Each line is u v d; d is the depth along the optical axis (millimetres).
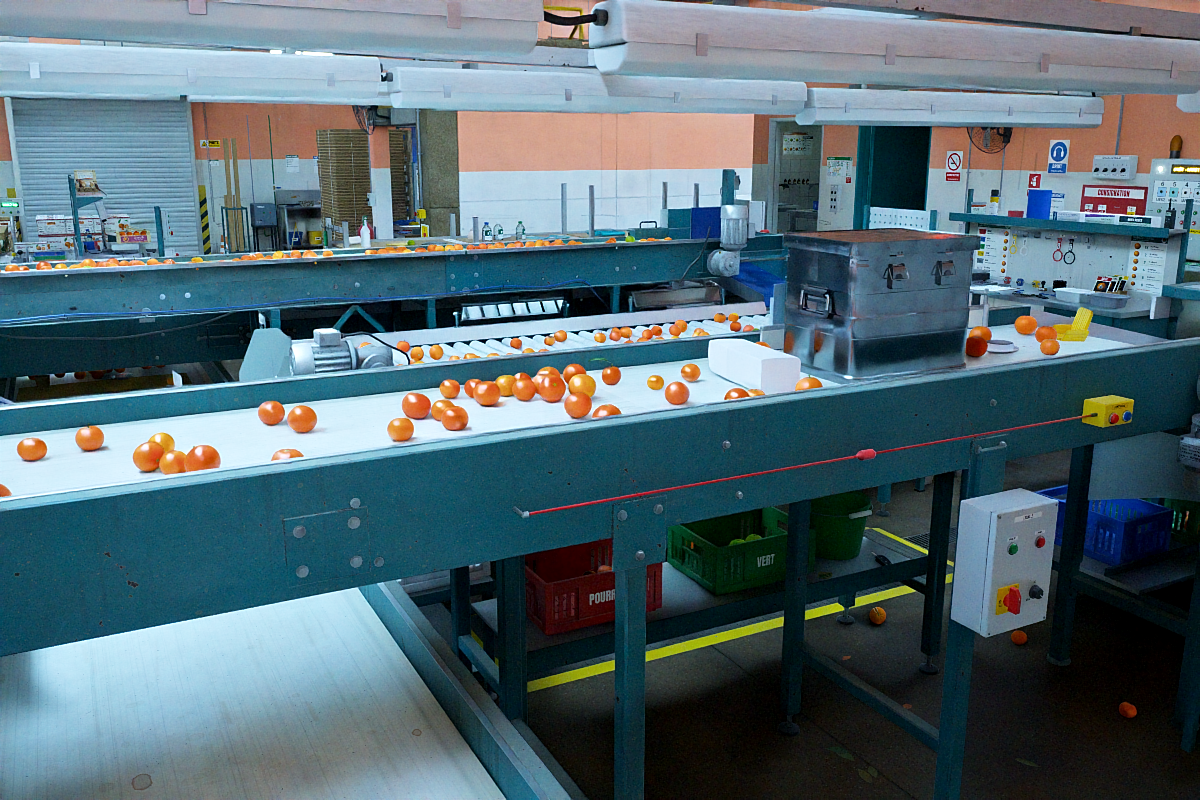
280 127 16921
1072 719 3337
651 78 2746
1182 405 2748
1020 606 2343
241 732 2109
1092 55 1729
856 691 2923
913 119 3187
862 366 2455
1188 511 4319
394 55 2443
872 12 1751
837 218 11407
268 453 1927
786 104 2960
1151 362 2648
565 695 3482
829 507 3758
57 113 15344
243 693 2259
